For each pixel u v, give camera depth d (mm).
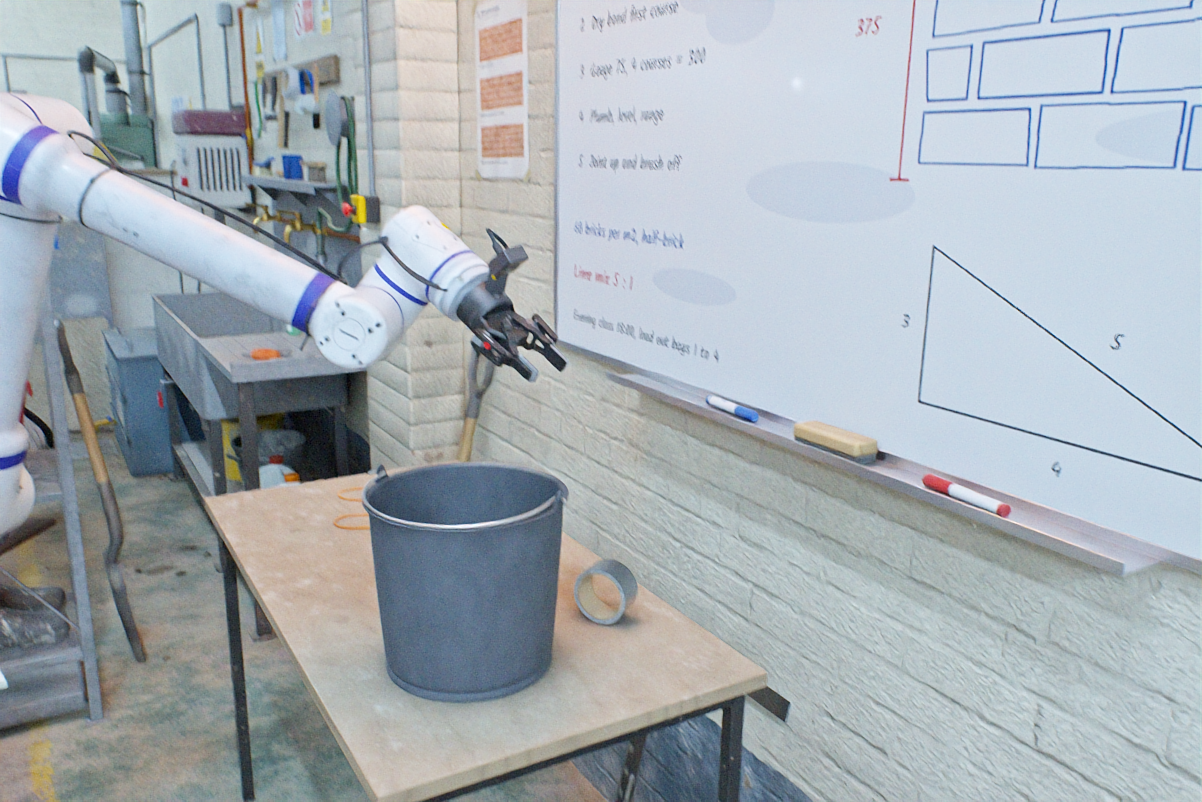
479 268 1446
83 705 2634
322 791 2362
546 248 2294
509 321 1445
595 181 2044
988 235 1237
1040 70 1150
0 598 2673
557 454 2365
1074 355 1154
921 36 1291
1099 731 1196
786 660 1701
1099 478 1144
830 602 1587
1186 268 1032
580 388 2229
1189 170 1019
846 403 1486
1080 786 1227
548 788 2389
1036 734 1275
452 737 1289
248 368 2889
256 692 2789
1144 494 1099
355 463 3893
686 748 2013
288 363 2946
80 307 5345
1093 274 1122
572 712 1352
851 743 1582
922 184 1317
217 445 3495
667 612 1655
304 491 2212
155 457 4612
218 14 4908
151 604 3315
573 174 2120
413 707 1357
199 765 2453
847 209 1440
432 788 1204
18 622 2558
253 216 5003
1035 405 1206
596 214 2056
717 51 1655
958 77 1249
